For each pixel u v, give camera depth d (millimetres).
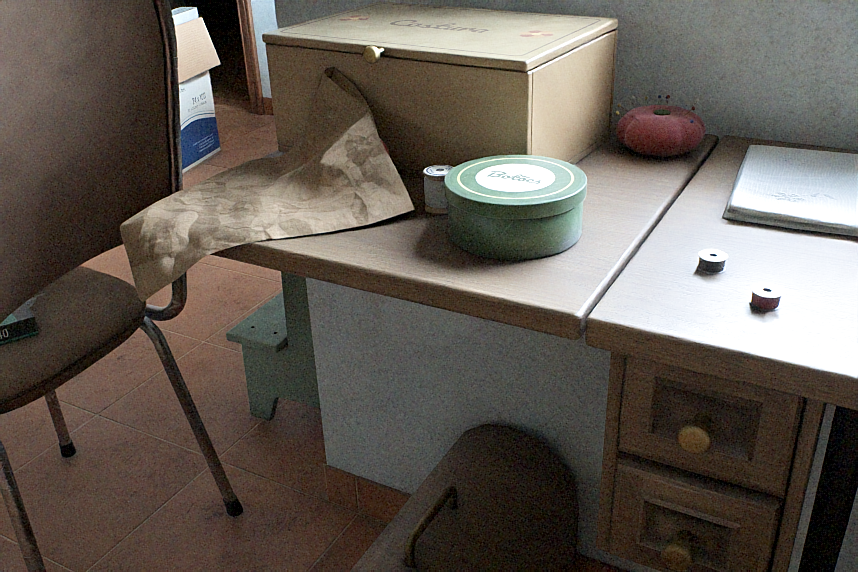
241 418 1787
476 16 894
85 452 1704
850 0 823
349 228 727
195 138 3178
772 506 608
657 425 621
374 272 655
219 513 1534
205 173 3142
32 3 895
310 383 1667
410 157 822
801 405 566
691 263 644
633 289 611
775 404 568
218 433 1744
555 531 1166
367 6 974
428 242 695
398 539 1053
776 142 884
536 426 1246
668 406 612
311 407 1813
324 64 832
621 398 641
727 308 582
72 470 1655
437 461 1380
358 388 1398
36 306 1269
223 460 1666
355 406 1420
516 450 1194
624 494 663
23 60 907
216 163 3236
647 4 917
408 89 790
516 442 1208
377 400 1388
